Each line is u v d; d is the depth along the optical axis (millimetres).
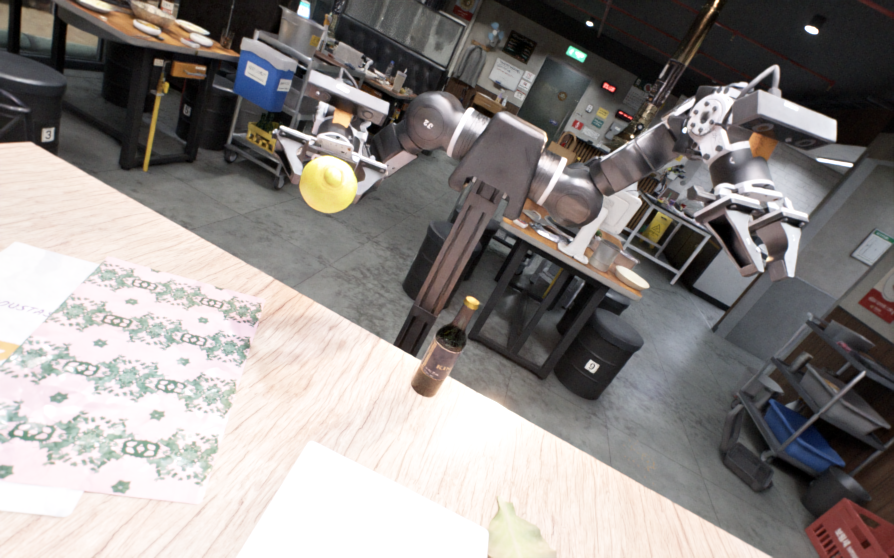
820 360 3638
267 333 774
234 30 3646
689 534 831
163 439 542
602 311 2720
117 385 571
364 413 721
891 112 4425
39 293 635
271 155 3084
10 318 583
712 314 6091
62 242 737
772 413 3241
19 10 2606
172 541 460
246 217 2689
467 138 848
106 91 3151
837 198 4583
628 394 2998
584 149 7965
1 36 2979
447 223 2796
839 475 2816
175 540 462
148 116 3263
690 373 3846
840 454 3061
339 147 701
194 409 593
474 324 2625
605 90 8917
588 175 848
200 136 2903
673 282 6429
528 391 2486
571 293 3711
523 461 795
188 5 3666
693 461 2653
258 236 2571
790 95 6202
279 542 490
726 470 2739
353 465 595
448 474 694
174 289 759
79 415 520
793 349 3977
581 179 834
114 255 766
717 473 2661
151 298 719
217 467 544
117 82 3112
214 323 737
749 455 2944
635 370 3378
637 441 2557
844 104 4817
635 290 2351
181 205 2482
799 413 3557
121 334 637
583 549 690
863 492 2719
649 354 3786
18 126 1969
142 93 2363
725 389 3903
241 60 2699
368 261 2918
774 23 4265
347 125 724
